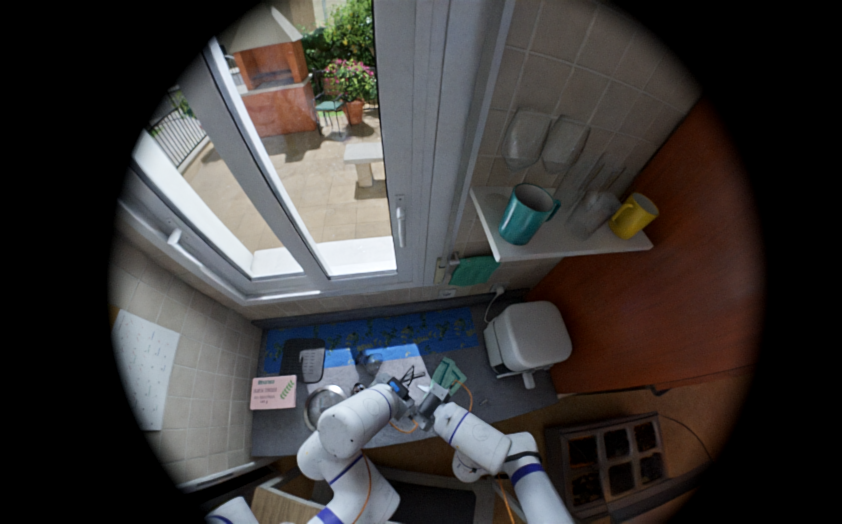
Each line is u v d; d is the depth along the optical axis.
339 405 0.381
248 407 0.785
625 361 0.615
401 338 1.051
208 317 0.660
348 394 0.897
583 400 1.752
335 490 0.360
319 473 0.386
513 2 0.202
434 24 0.223
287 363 0.911
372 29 0.225
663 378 0.485
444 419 0.514
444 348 1.049
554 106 0.351
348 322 1.061
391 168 0.433
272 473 1.180
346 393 0.898
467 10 0.210
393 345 1.030
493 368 1.002
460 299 1.083
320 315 0.963
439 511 1.102
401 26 0.226
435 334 1.080
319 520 0.295
